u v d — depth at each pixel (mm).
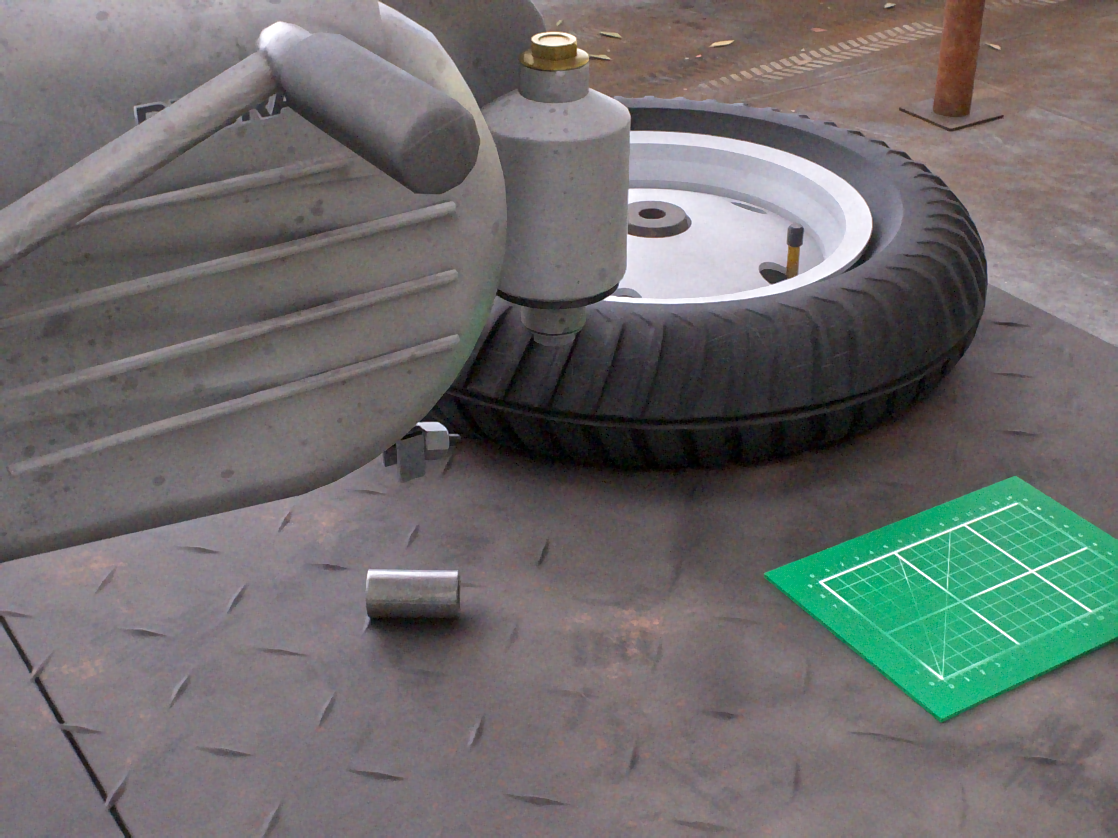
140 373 471
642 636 797
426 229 496
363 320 497
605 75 2799
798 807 696
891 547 858
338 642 793
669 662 780
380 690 762
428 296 507
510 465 932
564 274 636
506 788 706
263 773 714
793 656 784
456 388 920
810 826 687
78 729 737
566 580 837
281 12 444
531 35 649
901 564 845
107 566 847
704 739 733
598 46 2937
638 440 898
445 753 725
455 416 928
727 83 2764
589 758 722
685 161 1162
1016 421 975
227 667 776
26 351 453
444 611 797
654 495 905
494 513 890
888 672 770
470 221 504
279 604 819
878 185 1074
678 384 881
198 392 480
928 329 940
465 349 531
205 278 467
